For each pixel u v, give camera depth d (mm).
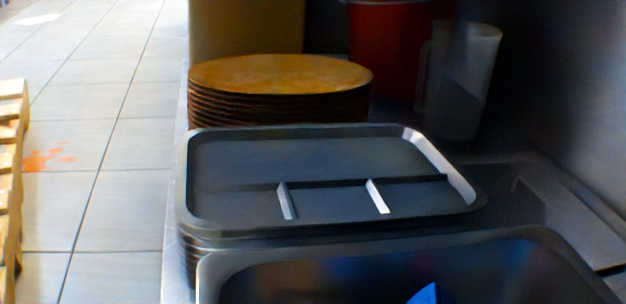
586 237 634
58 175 1055
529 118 936
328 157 634
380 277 412
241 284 381
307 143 669
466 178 568
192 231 465
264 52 1156
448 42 1061
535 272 427
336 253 399
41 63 1781
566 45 812
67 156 1137
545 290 419
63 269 781
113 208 960
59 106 1409
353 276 406
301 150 648
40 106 1402
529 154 855
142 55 1911
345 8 1332
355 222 477
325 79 837
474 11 1122
